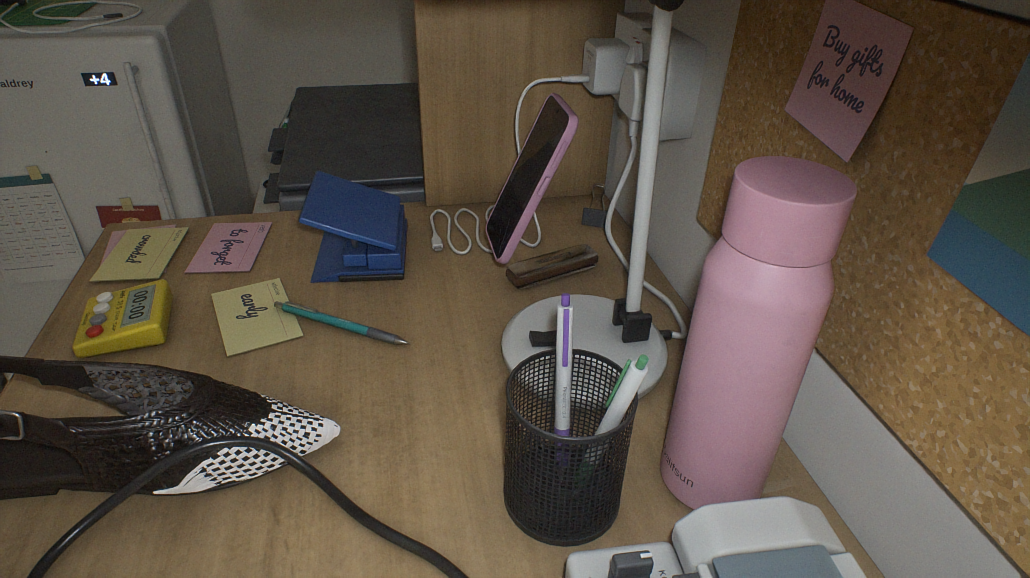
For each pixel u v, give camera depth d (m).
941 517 0.374
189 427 0.431
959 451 0.334
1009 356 0.302
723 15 0.549
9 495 0.438
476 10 0.696
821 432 0.474
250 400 0.463
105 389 0.472
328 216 0.648
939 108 0.326
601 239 0.756
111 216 1.227
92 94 1.108
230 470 0.444
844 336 0.411
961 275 0.319
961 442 0.333
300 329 0.598
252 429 0.449
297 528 0.428
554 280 0.677
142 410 0.487
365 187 0.730
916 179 0.344
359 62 1.640
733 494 0.429
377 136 0.931
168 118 1.155
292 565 0.406
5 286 1.260
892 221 0.363
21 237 1.211
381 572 0.404
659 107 0.461
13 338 1.323
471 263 0.705
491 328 0.611
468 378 0.553
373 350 0.580
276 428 0.457
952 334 0.332
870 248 0.382
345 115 0.999
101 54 1.078
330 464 0.473
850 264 0.400
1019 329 0.296
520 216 0.597
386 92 1.096
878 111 0.366
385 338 0.585
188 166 1.210
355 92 1.091
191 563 0.406
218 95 1.475
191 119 1.239
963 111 0.313
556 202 0.832
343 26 1.586
